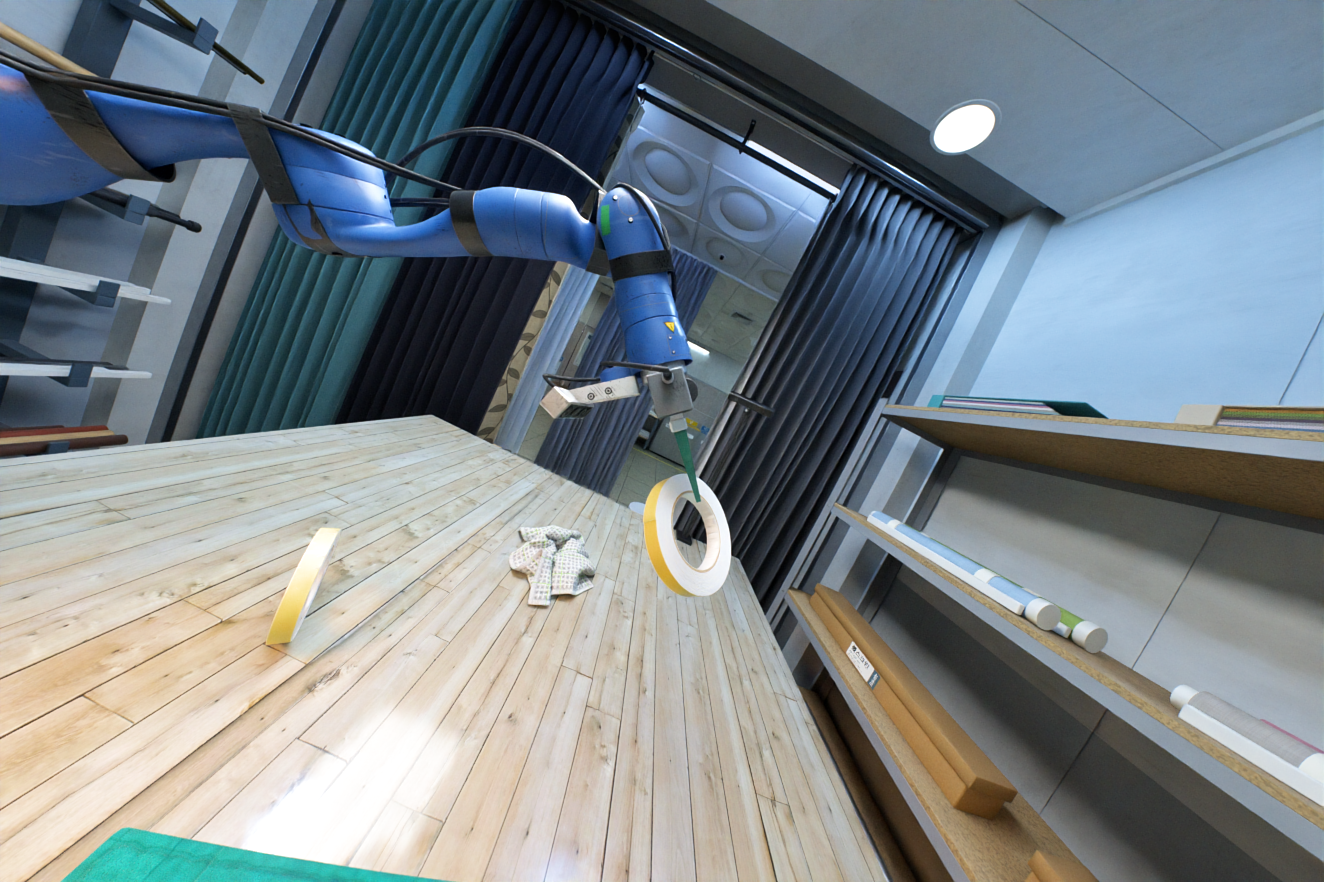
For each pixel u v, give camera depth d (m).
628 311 0.308
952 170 1.011
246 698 0.253
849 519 0.863
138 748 0.203
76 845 0.162
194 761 0.211
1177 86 0.603
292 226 0.253
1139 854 0.414
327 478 0.538
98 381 0.917
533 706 0.359
